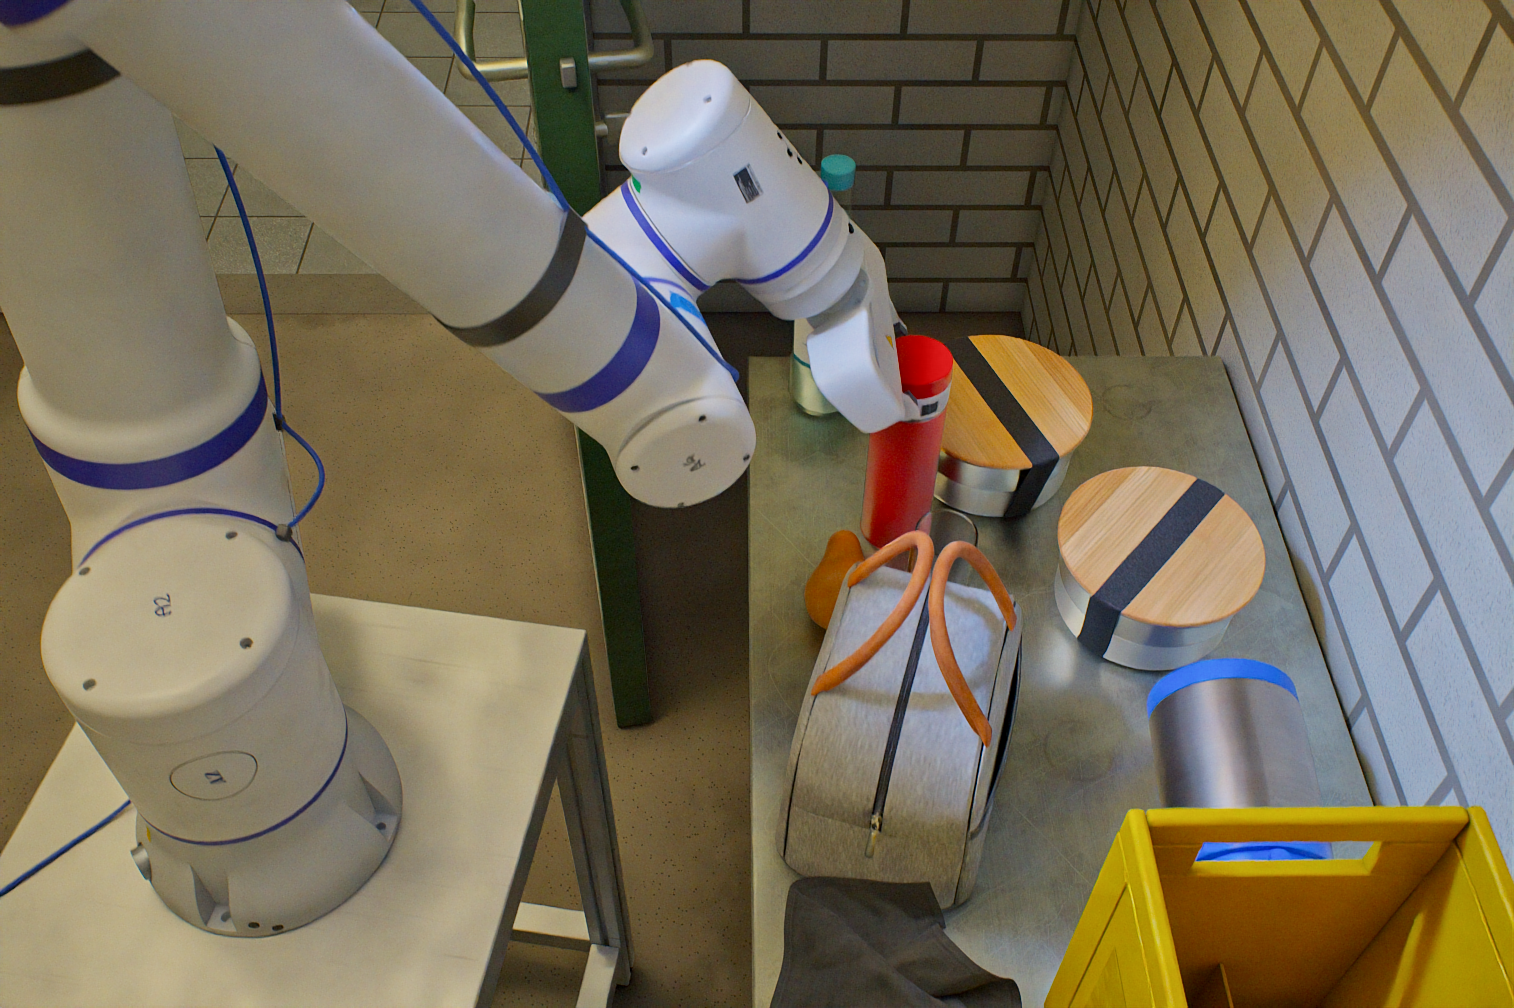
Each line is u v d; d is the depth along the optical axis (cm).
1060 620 126.5
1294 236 133.1
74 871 107.0
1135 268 186.4
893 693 98.7
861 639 101.4
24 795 193.0
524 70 125.2
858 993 101.4
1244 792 101.8
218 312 92.6
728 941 180.5
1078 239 217.6
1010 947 106.0
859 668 96.2
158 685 84.9
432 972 102.2
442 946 103.5
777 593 128.1
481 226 74.7
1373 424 116.7
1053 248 234.9
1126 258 190.7
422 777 112.9
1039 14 216.3
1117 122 195.0
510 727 116.1
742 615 215.4
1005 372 134.6
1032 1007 102.9
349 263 270.2
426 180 71.4
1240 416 144.4
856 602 103.9
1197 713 107.5
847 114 229.4
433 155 71.3
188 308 88.6
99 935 103.7
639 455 90.2
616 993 175.8
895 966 101.3
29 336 86.2
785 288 104.0
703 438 91.1
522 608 215.6
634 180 99.2
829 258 103.5
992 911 107.9
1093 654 124.1
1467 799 101.8
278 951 103.1
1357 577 119.8
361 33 67.8
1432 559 106.8
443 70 315.9
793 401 144.8
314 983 101.5
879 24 217.1
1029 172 238.8
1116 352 196.0
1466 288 101.7
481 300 77.7
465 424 241.8
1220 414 144.5
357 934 104.0
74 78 73.9
